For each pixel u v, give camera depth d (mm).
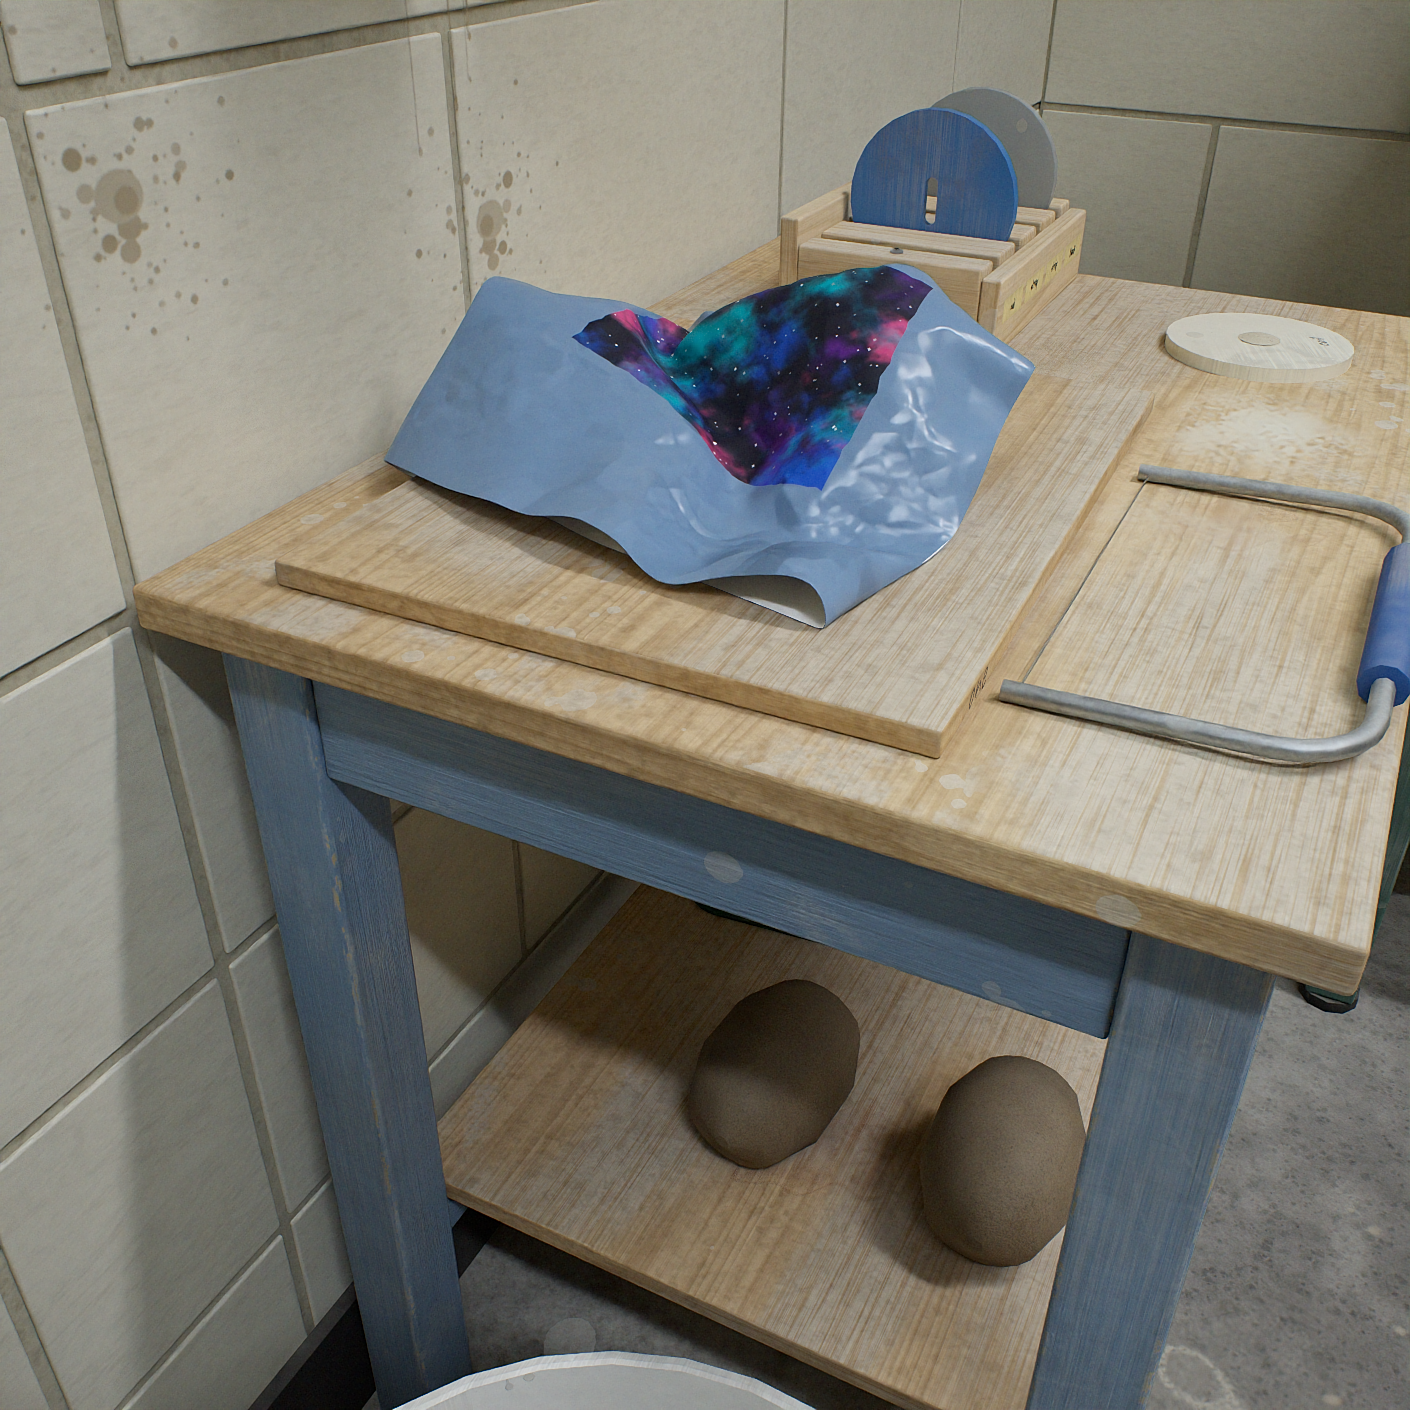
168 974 661
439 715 518
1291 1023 1219
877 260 809
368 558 562
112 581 572
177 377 575
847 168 1156
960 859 439
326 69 607
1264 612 554
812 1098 792
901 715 467
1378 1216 1051
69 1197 639
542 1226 788
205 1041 698
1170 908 412
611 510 553
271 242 603
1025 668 516
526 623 518
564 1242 785
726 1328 970
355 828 638
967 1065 891
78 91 505
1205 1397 930
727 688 489
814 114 1071
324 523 617
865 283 602
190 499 598
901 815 442
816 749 471
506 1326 971
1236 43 1506
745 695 487
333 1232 852
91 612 566
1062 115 1620
